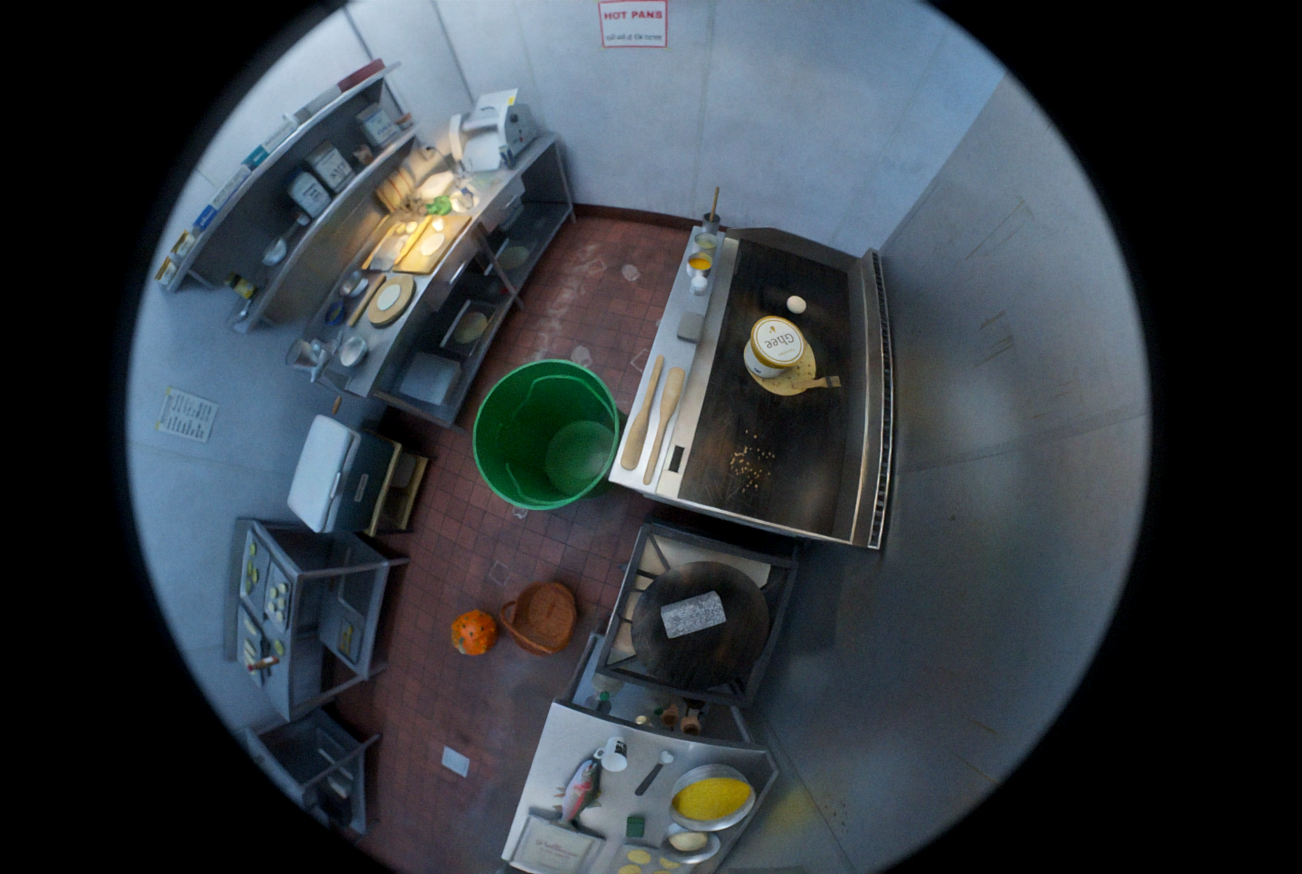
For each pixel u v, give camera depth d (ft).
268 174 1.924
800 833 1.099
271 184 2.055
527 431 5.271
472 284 6.878
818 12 1.929
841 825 0.895
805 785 1.465
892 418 2.552
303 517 3.457
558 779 2.133
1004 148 0.951
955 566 1.352
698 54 3.308
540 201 7.966
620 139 5.542
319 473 3.675
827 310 3.529
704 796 1.851
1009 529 1.035
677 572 3.001
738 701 2.636
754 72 3.360
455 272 4.598
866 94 2.906
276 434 3.514
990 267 1.380
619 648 3.373
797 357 2.809
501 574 5.560
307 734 3.246
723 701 2.649
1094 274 0.533
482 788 3.951
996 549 1.084
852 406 3.078
